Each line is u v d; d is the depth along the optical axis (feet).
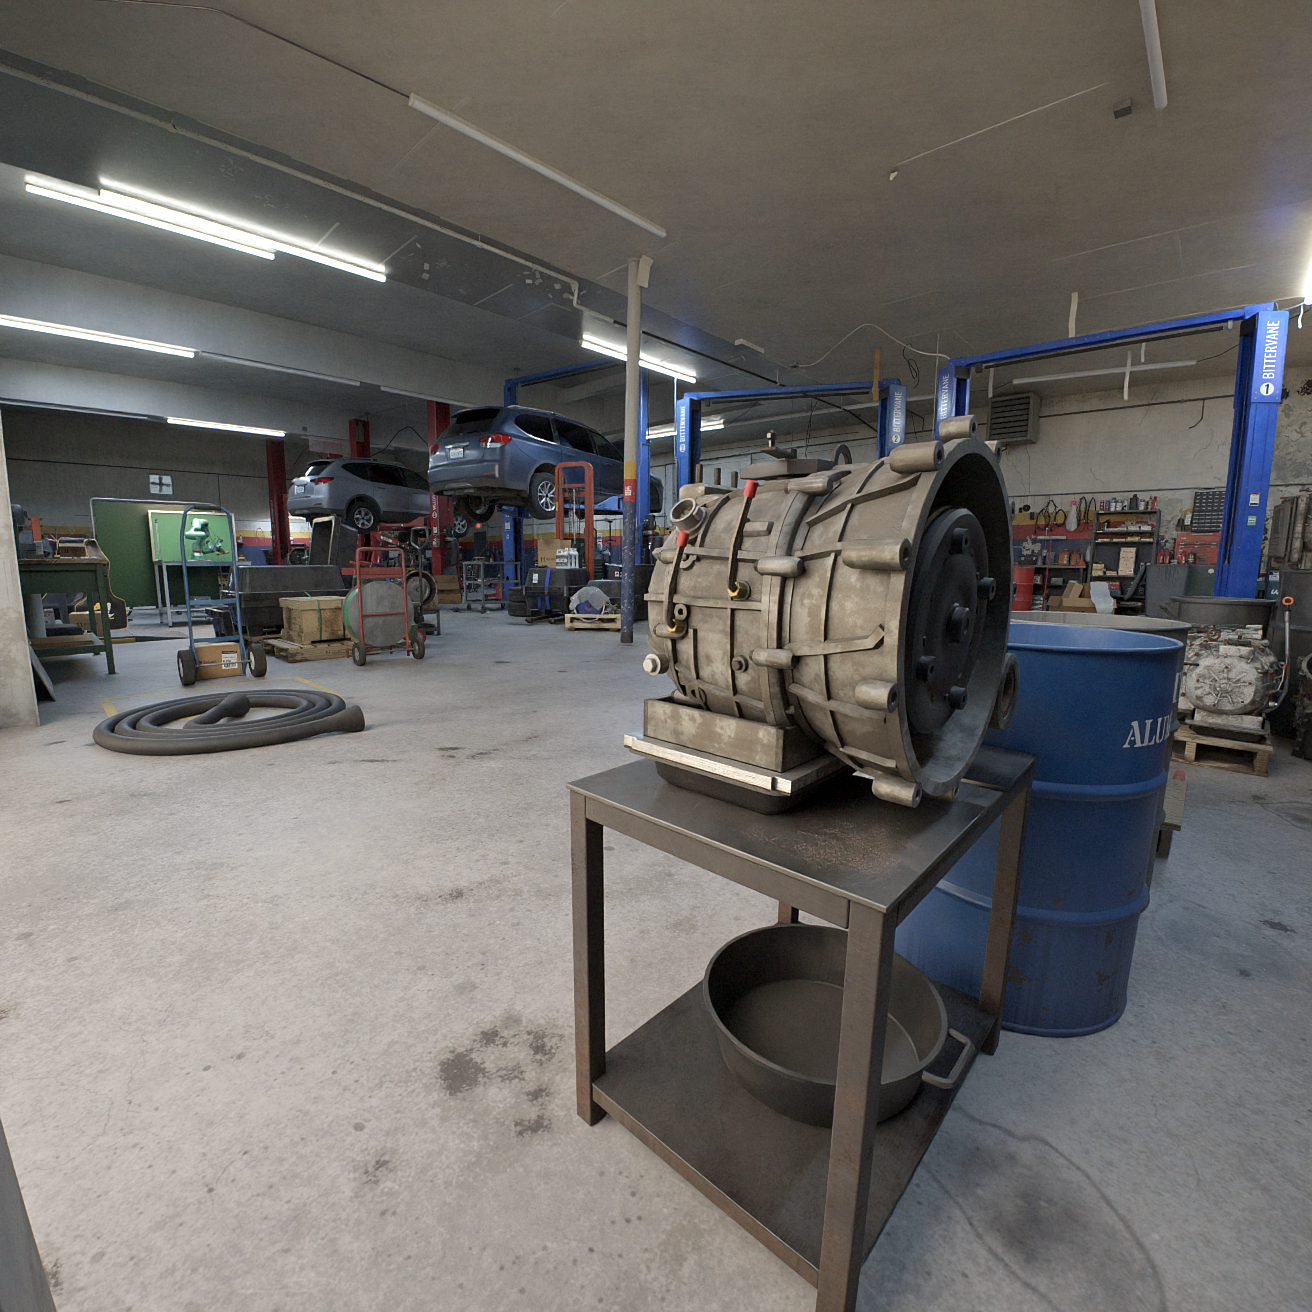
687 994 3.692
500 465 30.338
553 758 9.043
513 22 10.890
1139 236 17.728
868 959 1.899
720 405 41.306
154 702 12.277
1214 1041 3.556
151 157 14.352
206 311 29.503
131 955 4.316
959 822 2.432
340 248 19.238
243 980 4.106
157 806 7.031
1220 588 21.082
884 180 15.630
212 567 30.191
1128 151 13.969
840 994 3.670
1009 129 13.487
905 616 1.863
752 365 31.169
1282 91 11.669
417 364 37.634
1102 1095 3.210
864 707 1.907
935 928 3.990
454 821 6.797
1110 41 10.864
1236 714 8.558
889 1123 2.796
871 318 24.829
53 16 10.152
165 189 15.701
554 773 8.398
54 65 11.262
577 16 10.774
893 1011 3.469
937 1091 2.971
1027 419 34.820
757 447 49.139
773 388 30.818
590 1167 2.850
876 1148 2.670
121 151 14.052
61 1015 3.685
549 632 25.329
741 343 27.455
